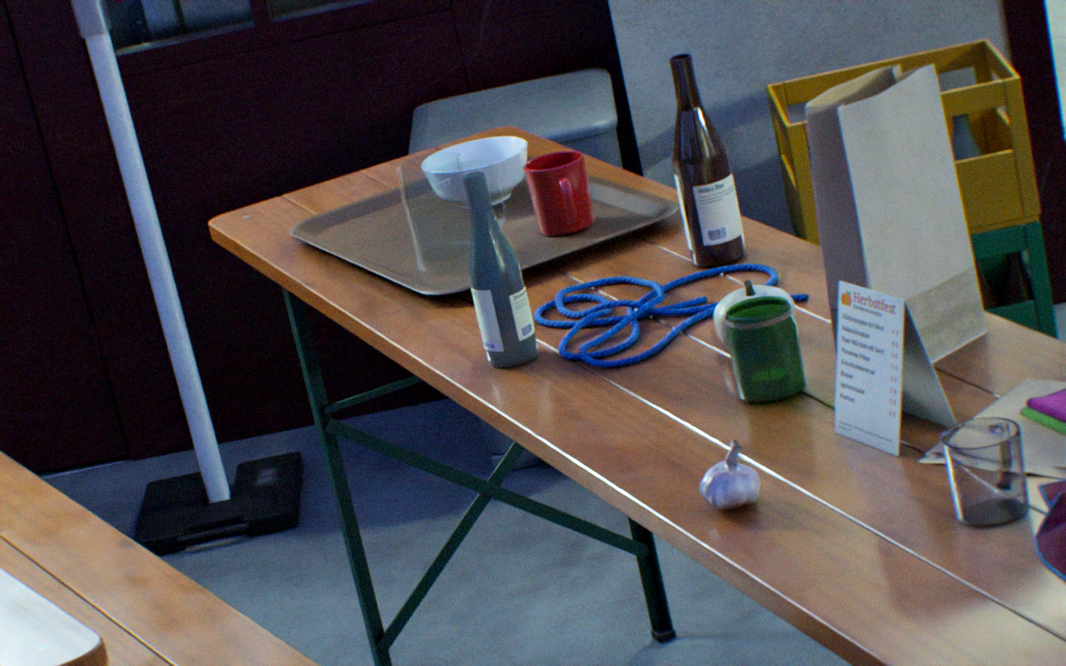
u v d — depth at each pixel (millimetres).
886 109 2714
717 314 2944
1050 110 4945
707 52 4932
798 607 2335
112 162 5173
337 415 5335
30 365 5330
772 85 4857
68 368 5329
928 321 2791
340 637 4367
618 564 4394
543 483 4793
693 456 2705
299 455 5095
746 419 2766
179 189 5190
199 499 4987
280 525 4843
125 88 5126
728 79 4948
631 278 3258
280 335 5283
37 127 5166
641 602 4239
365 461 5092
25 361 5327
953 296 2810
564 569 4423
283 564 4707
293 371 5307
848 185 2745
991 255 4650
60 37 5094
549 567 4444
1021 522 2392
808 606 2329
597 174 3745
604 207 3577
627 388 2928
